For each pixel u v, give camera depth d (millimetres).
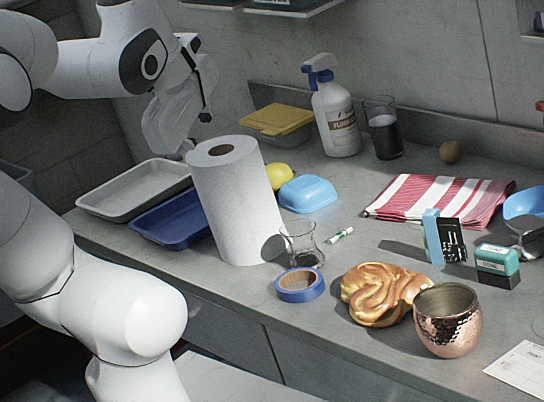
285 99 2228
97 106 2858
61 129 2793
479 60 1759
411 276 1487
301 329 1493
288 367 1615
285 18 2085
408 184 1813
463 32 1747
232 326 1678
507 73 1728
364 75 2011
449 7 1736
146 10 1321
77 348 3027
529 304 1420
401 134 2010
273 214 1674
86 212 2027
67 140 2817
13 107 926
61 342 2979
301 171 1987
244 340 1676
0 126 928
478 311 1309
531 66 1678
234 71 2337
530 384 1257
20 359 2889
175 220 1902
